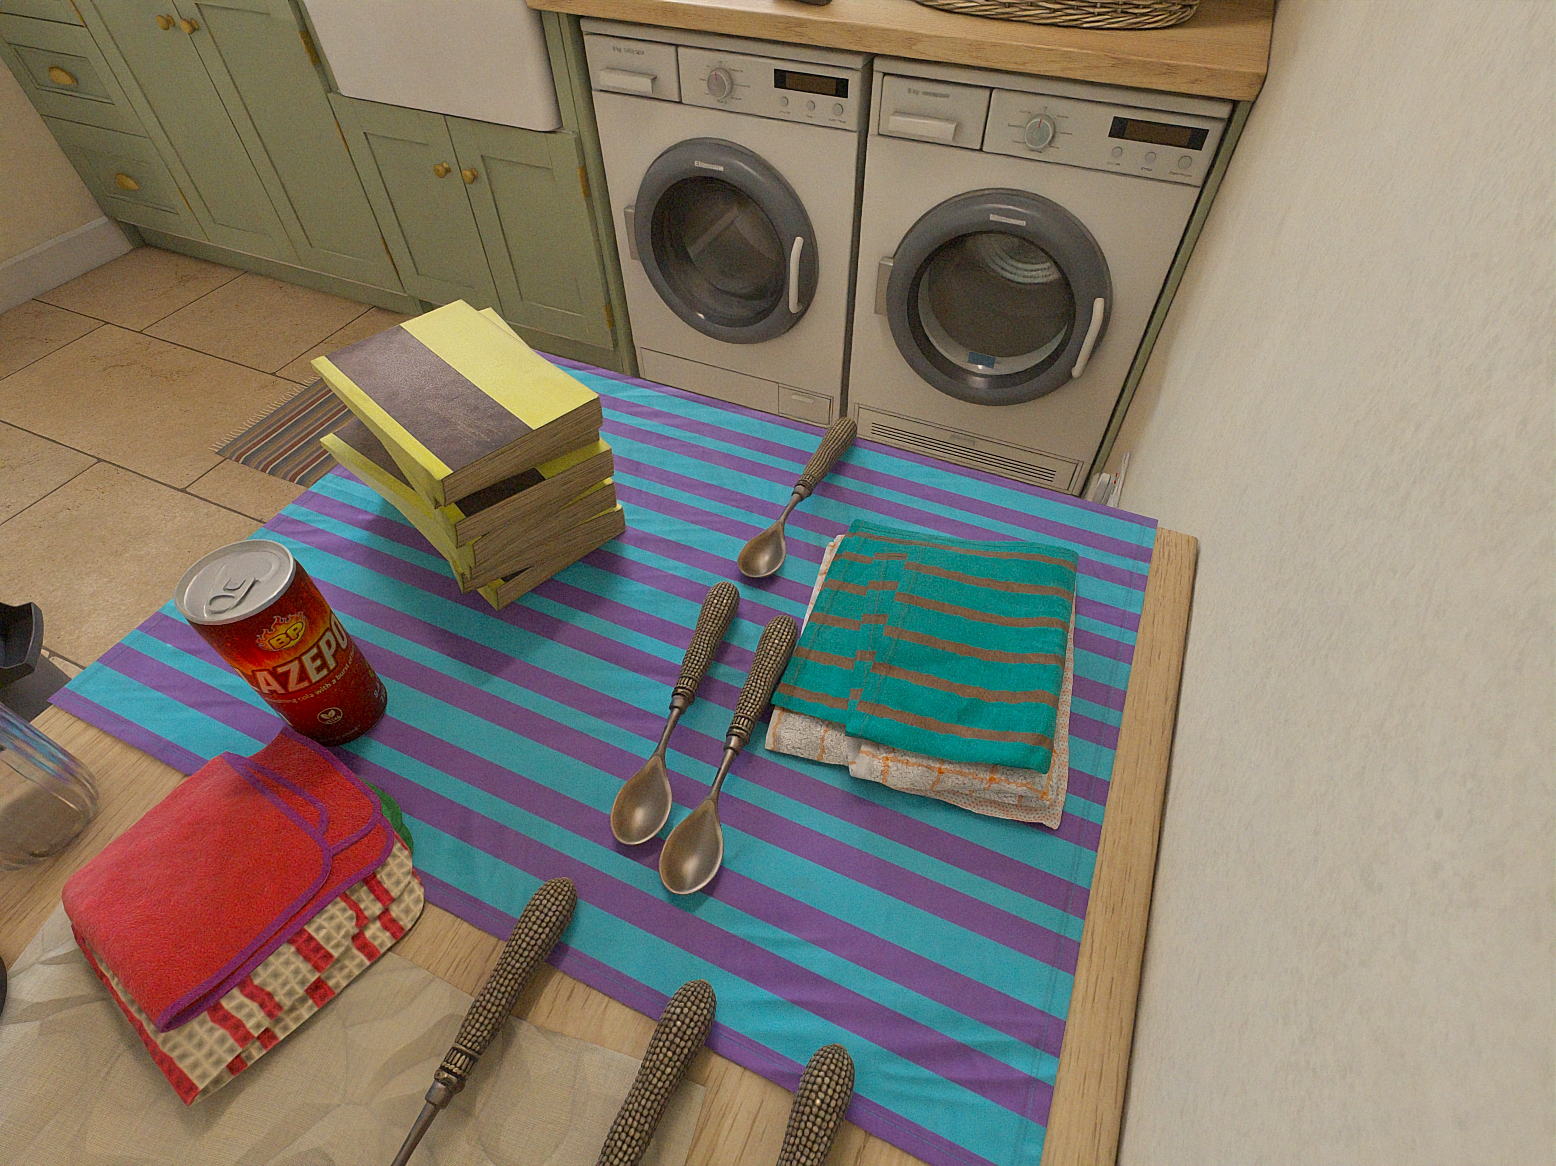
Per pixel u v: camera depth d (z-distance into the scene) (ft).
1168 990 1.103
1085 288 4.763
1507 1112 0.486
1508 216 0.874
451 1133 1.080
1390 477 0.949
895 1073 1.122
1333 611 0.982
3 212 7.798
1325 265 1.564
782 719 1.470
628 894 1.289
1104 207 4.545
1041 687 1.414
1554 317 0.721
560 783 1.420
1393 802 0.716
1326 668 0.947
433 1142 1.073
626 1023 1.169
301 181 6.974
